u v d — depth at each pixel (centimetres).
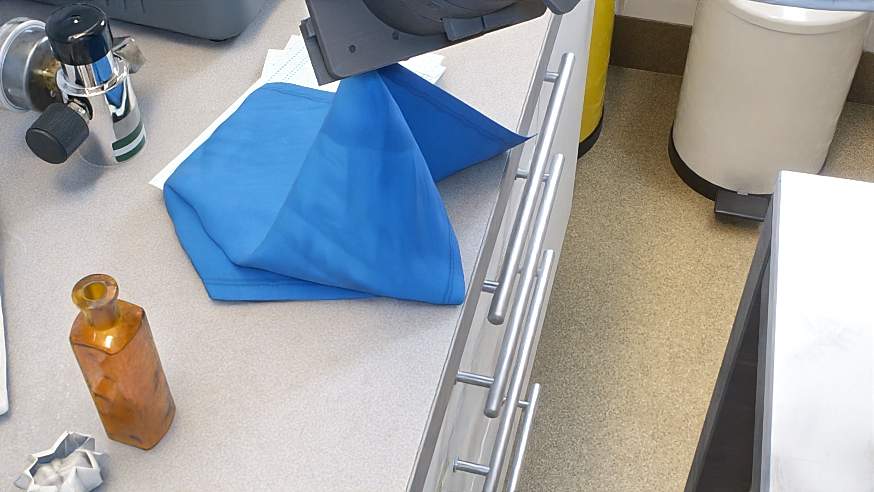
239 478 57.7
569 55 90.5
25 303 64.9
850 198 64.6
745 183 187.0
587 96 189.1
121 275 66.2
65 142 66.3
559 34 112.8
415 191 62.3
